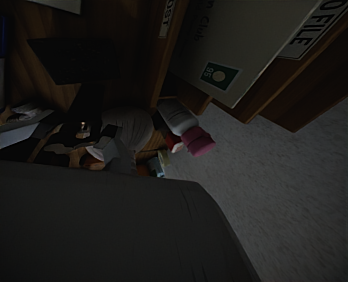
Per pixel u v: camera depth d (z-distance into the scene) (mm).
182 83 132
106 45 94
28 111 118
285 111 113
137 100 196
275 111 120
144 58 129
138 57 151
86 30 112
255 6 56
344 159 101
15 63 106
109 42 94
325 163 110
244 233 174
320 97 95
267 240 149
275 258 142
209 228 51
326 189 109
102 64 101
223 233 51
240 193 180
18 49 101
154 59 100
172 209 52
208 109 240
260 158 157
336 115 105
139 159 346
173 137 230
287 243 132
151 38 108
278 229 139
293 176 129
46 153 162
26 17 92
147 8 122
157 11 95
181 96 134
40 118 72
